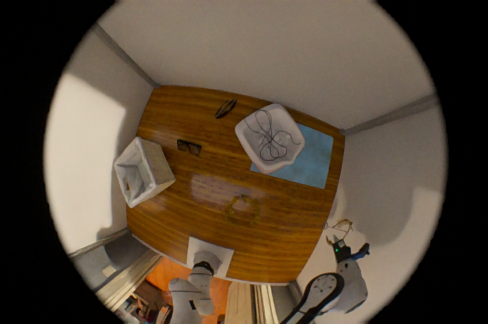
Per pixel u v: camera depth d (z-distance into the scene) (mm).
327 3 84
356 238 367
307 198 662
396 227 175
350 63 233
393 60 96
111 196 493
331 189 665
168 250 630
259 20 213
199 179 663
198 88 693
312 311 99
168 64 466
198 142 674
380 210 296
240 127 627
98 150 369
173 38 291
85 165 277
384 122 340
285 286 729
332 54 242
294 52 304
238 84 597
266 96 648
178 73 553
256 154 610
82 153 249
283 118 647
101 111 330
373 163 411
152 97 689
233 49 357
